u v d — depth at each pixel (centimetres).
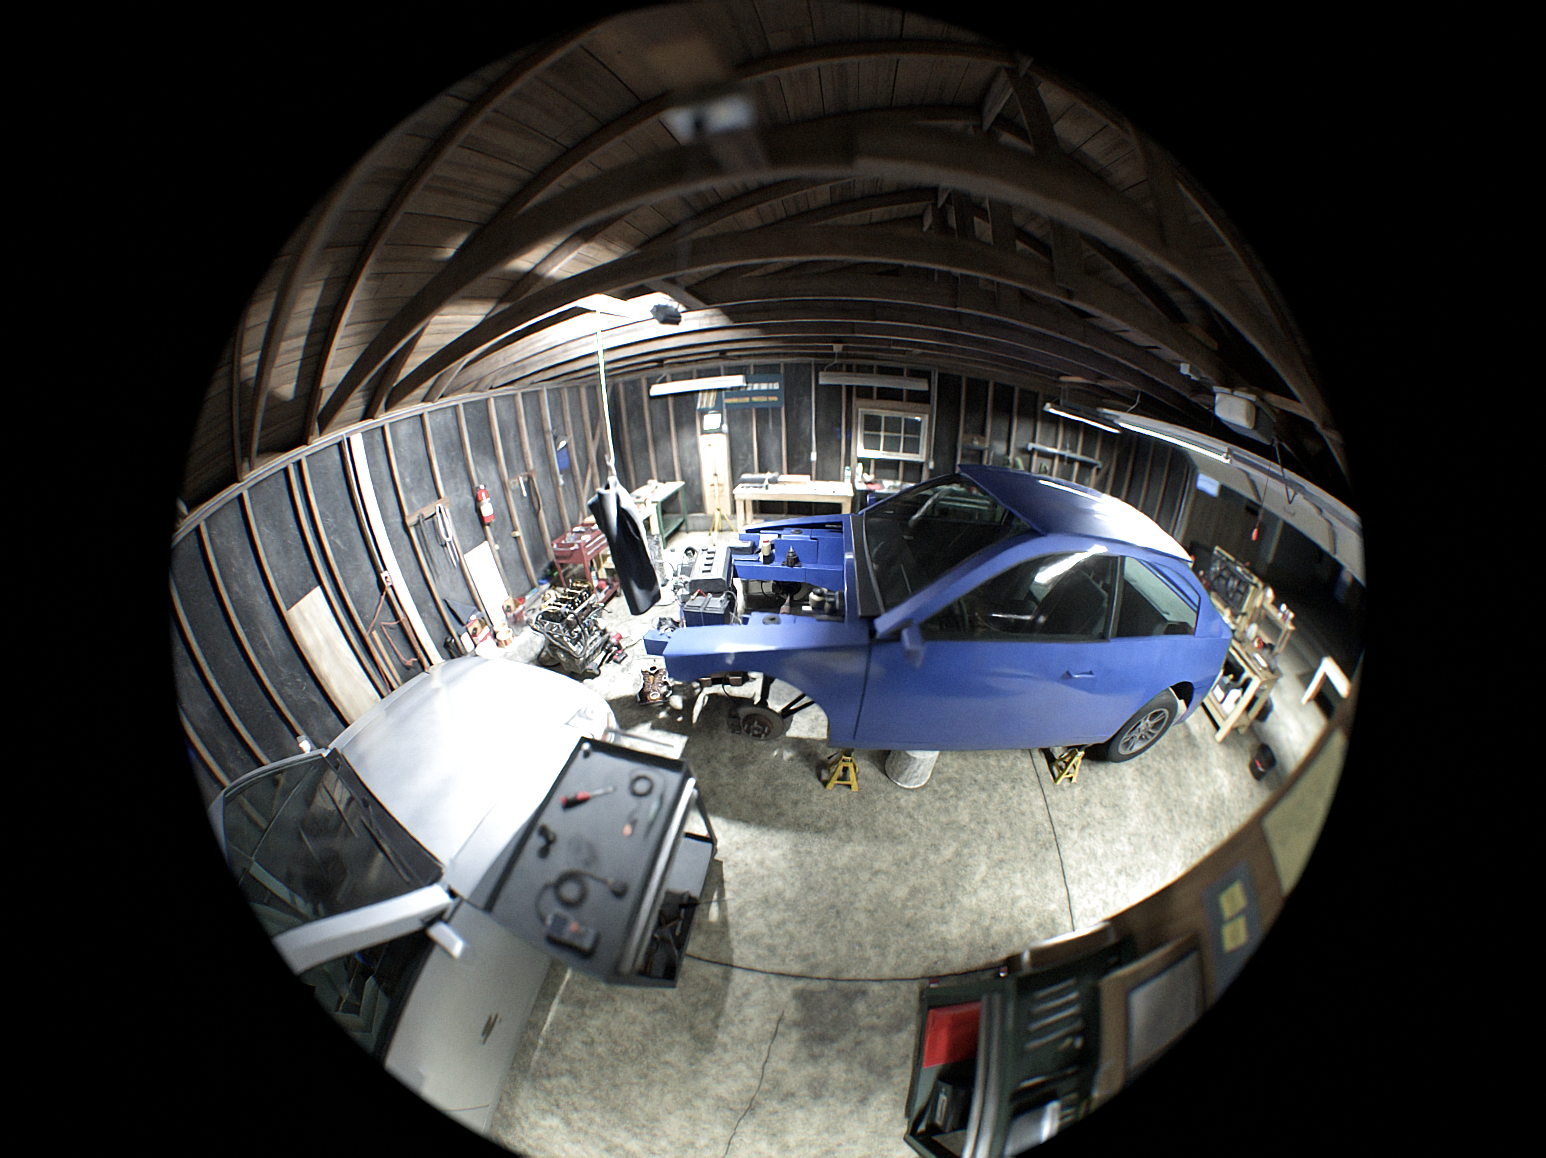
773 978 103.3
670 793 108.8
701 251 91.9
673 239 160.9
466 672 166.0
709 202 138.5
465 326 141.8
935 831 161.4
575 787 107.6
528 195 65.5
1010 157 22.0
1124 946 34.6
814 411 434.5
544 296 103.5
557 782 106.1
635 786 110.3
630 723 238.9
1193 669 106.6
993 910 114.4
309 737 94.2
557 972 91.8
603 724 162.8
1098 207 20.7
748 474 485.6
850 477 481.1
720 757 215.9
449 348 116.5
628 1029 74.3
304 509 94.4
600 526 172.6
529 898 69.6
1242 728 120.5
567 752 129.5
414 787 87.4
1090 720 135.8
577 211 45.0
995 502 452.2
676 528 560.5
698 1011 87.6
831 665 144.7
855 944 115.1
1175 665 109.3
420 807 81.7
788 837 168.6
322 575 113.9
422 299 54.5
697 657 156.0
